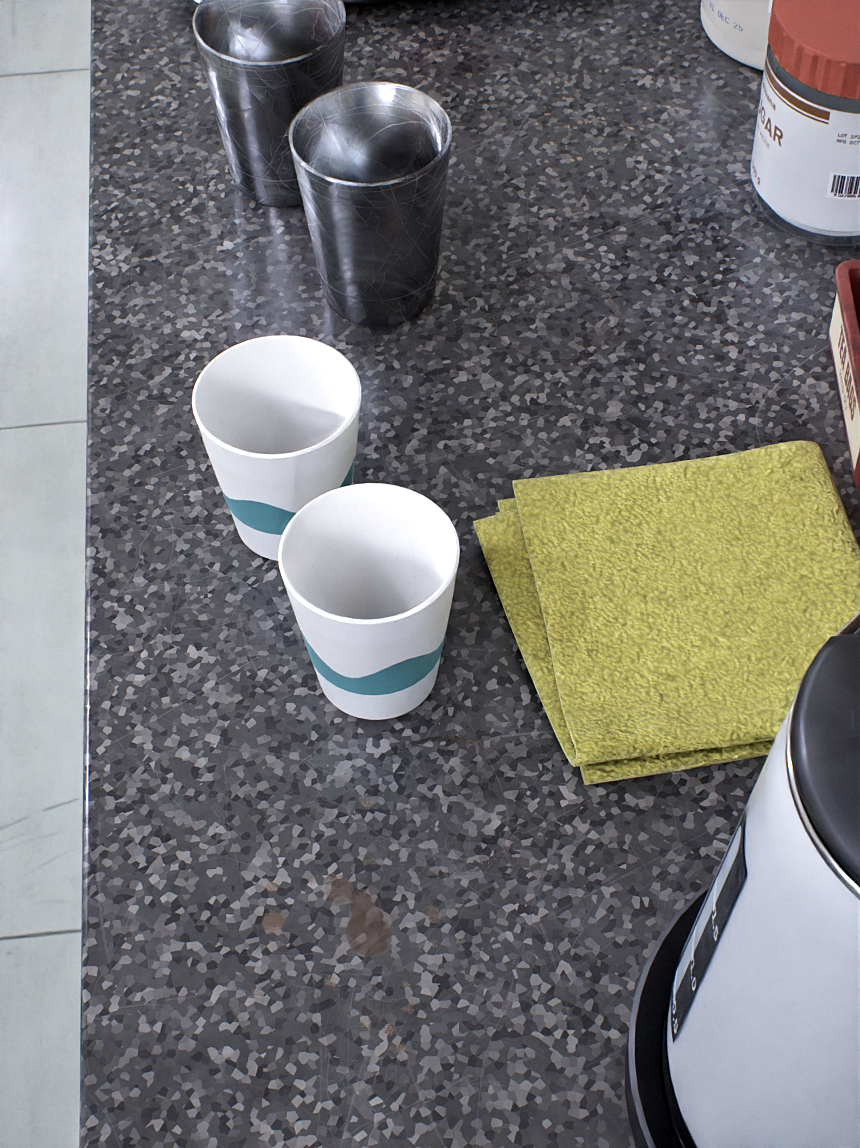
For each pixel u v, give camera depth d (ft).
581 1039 2.260
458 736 2.528
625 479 2.734
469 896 2.381
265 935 2.356
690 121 3.288
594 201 3.169
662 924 2.350
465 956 2.331
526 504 2.711
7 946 5.452
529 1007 2.287
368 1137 2.194
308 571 2.488
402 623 2.335
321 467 2.538
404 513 2.471
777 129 2.978
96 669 2.612
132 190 3.220
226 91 2.992
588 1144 2.182
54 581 6.262
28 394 6.786
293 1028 2.280
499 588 2.638
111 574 2.713
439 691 2.573
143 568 2.718
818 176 2.976
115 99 3.371
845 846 1.599
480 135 3.281
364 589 2.579
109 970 2.333
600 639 2.566
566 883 2.388
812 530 2.663
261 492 2.561
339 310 3.000
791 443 2.759
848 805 1.615
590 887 2.384
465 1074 2.238
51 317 7.023
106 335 3.009
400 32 3.465
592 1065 2.240
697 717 2.477
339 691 2.498
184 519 2.772
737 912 1.832
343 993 2.306
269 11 3.105
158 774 2.505
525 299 3.031
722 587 2.614
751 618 2.580
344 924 2.362
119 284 3.080
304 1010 2.293
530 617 2.604
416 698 2.528
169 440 2.868
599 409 2.881
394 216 2.797
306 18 3.100
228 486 2.596
